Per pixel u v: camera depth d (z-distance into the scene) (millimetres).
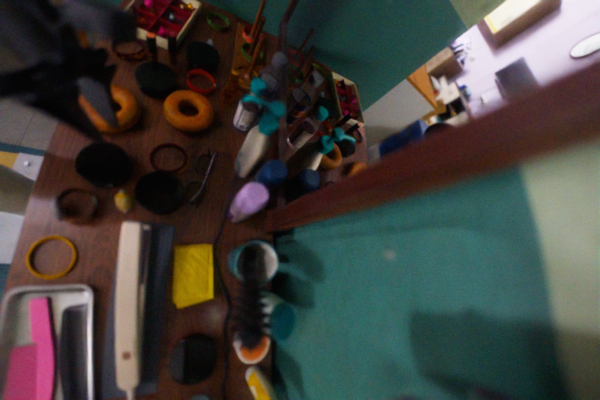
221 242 383
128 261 244
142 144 343
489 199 124
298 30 52
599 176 77
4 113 658
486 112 96
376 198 180
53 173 262
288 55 58
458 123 110
